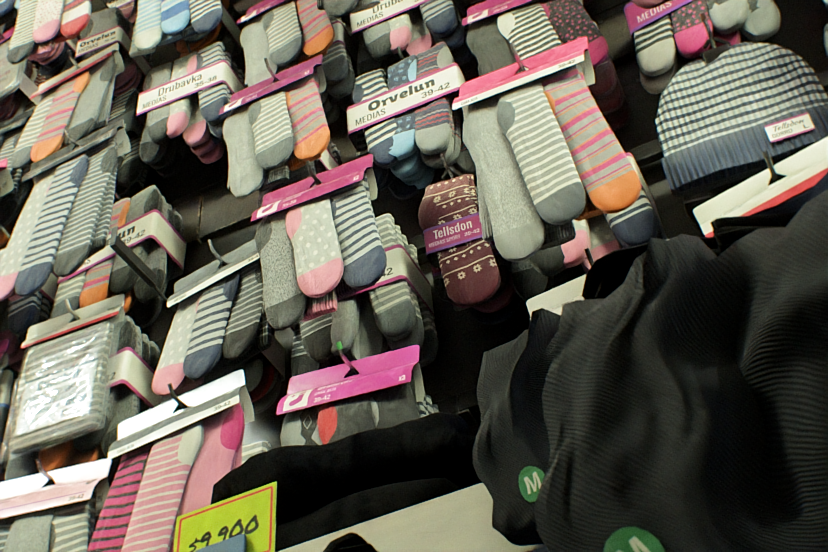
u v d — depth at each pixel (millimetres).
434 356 1644
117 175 2277
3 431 1857
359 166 1724
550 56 1620
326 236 1628
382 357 1534
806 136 1429
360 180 1696
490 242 1623
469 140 1579
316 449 1085
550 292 1467
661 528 443
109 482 1789
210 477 1454
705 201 1516
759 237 544
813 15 1823
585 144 1464
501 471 861
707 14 1747
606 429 484
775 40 1826
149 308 2045
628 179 1388
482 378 922
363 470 1056
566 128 1499
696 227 1508
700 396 464
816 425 445
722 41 1616
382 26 2131
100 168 2021
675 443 462
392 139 1856
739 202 1357
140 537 1427
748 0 1759
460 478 1067
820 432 442
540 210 1416
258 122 1949
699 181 1452
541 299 1466
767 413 464
